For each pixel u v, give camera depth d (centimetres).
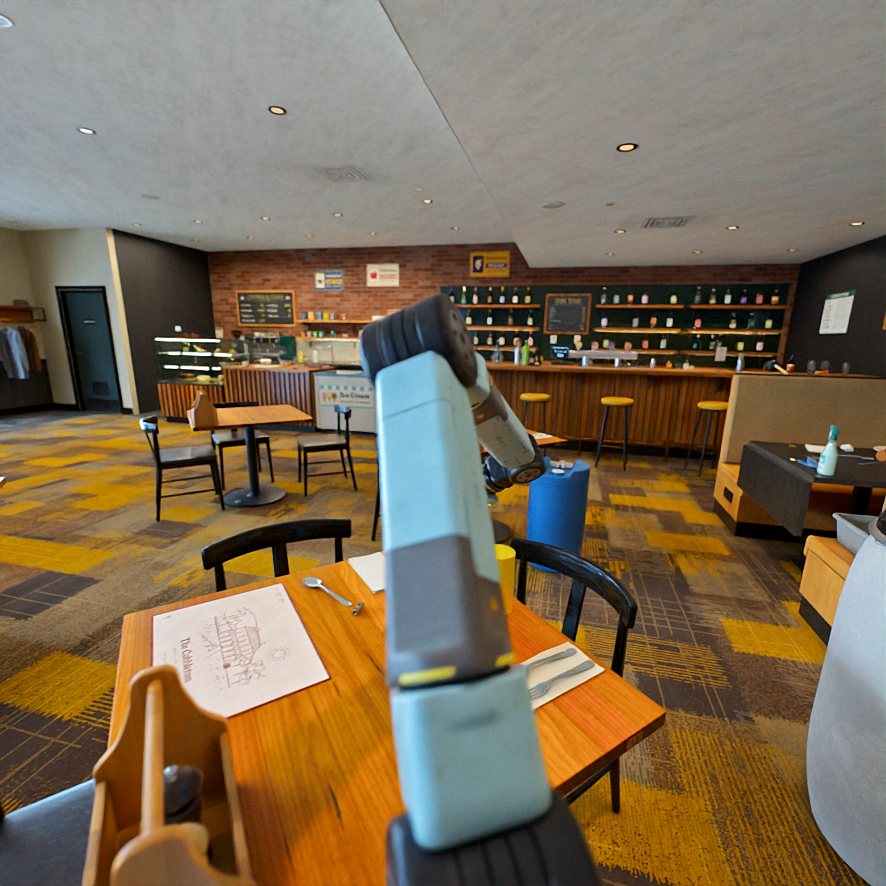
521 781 31.8
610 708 83.2
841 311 566.1
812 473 237.3
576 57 195.6
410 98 311.6
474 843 30.4
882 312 492.8
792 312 695.3
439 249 802.8
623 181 346.5
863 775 116.0
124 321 753.4
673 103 231.8
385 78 288.0
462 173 451.9
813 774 132.9
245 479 445.8
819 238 520.4
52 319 777.9
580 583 139.2
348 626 105.3
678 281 725.6
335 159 422.1
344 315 853.3
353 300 860.9
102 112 339.9
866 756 115.1
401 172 452.3
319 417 656.2
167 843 39.3
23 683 183.5
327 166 440.0
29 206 602.9
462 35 182.7
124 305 751.3
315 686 87.1
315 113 335.2
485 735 32.4
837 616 127.9
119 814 59.4
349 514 363.4
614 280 747.5
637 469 506.4
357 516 359.7
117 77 292.6
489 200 538.6
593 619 232.7
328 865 57.7
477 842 30.4
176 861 40.0
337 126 355.4
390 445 45.4
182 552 295.4
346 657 95.1
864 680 115.2
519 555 151.8
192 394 692.8
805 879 121.4
